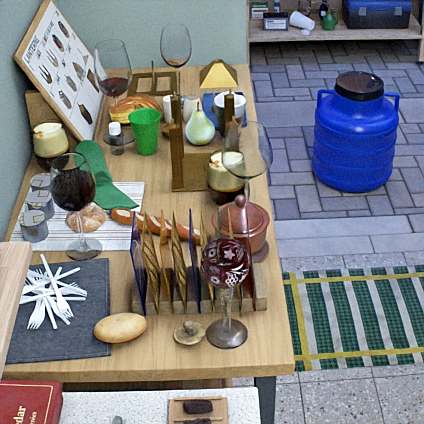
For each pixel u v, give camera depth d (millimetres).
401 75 4050
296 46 4427
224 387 1920
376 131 2890
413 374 2248
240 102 1761
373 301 2534
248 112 1961
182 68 2211
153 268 1386
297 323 2458
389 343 2360
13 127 1668
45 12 1911
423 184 3134
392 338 2379
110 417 1133
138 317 1269
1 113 1568
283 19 4087
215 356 1239
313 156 3174
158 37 2190
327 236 2861
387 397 2174
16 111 1698
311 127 3578
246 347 1254
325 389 2216
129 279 1413
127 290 1387
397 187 3123
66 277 1416
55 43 1885
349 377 2252
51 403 1100
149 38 2191
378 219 2938
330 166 3041
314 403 2172
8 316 845
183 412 1122
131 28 2168
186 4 2127
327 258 2745
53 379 1232
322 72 4100
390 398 2170
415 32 4083
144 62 2241
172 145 1583
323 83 3983
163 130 1838
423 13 3978
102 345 1262
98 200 1626
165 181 1695
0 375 786
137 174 1724
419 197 3056
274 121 3641
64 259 1469
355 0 4041
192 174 1705
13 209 1622
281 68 4157
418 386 2202
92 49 2207
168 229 1504
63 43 1938
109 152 1813
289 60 4250
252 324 1300
